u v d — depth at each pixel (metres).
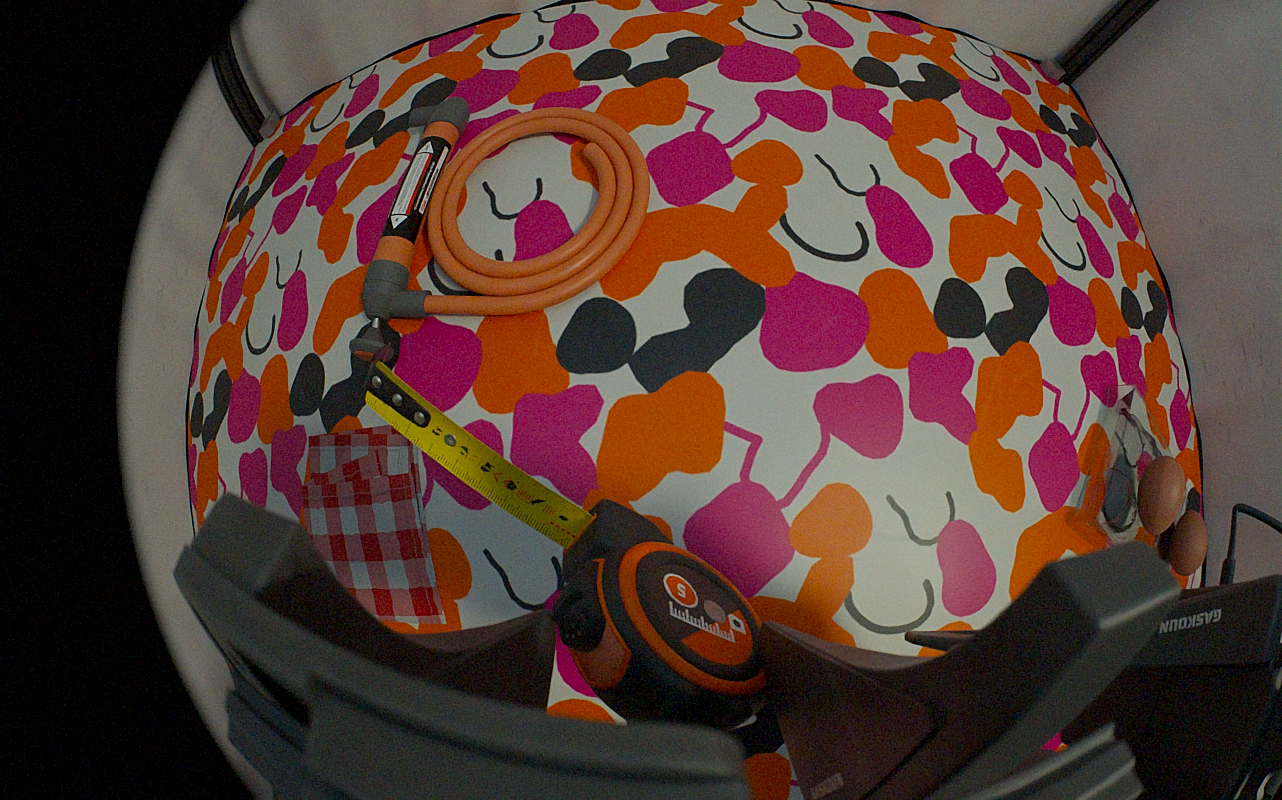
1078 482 0.399
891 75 0.451
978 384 0.389
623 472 0.314
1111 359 0.443
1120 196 0.525
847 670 0.078
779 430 0.344
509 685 0.077
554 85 0.358
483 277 0.295
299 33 0.156
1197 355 0.473
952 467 0.369
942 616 0.344
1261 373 0.353
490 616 0.270
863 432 0.357
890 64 0.456
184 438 0.161
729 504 0.326
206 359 0.198
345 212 0.286
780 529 0.330
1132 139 0.498
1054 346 0.421
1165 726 0.072
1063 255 0.453
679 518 0.317
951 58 0.492
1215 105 0.312
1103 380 0.433
